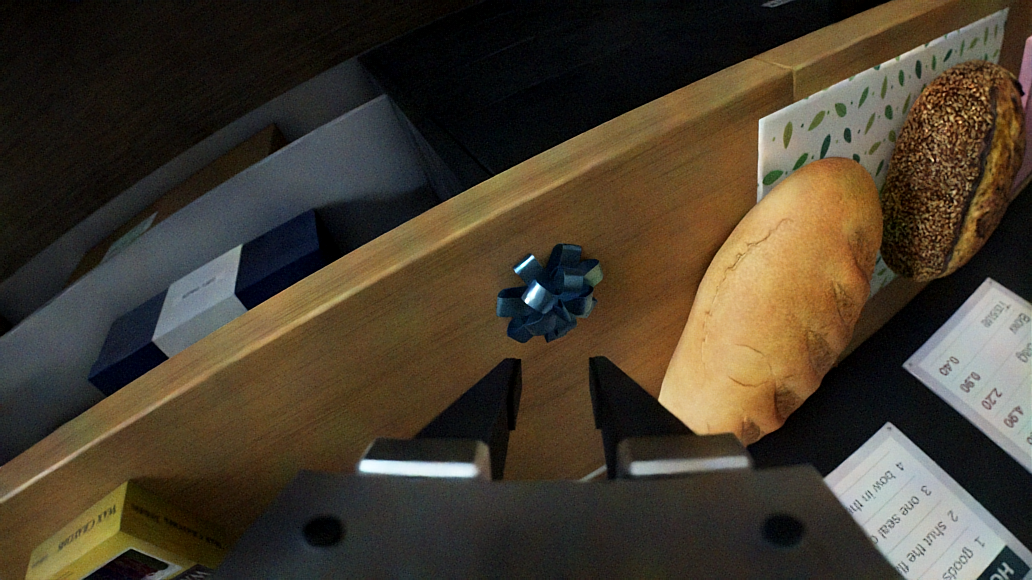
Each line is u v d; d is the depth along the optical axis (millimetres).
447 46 643
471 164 329
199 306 484
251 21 814
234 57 836
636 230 279
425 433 104
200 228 537
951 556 350
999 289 528
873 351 552
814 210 253
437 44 677
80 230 761
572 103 357
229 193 533
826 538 53
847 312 291
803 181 263
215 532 263
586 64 415
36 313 482
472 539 61
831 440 494
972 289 552
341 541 60
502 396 127
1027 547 322
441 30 759
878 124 329
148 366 476
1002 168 292
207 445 235
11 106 668
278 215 575
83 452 202
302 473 76
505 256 251
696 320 308
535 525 63
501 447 120
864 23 289
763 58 283
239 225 558
